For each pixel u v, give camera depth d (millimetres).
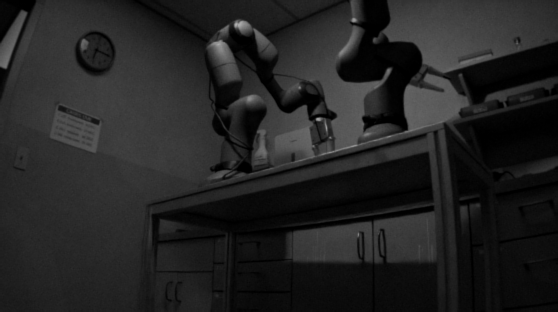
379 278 1335
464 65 1686
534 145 1589
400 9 2273
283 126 2625
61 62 2078
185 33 2900
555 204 1013
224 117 1506
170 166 2574
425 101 2024
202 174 2773
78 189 2042
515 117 1554
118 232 2183
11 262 1656
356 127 2265
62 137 2017
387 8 1109
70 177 2017
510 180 1120
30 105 1894
